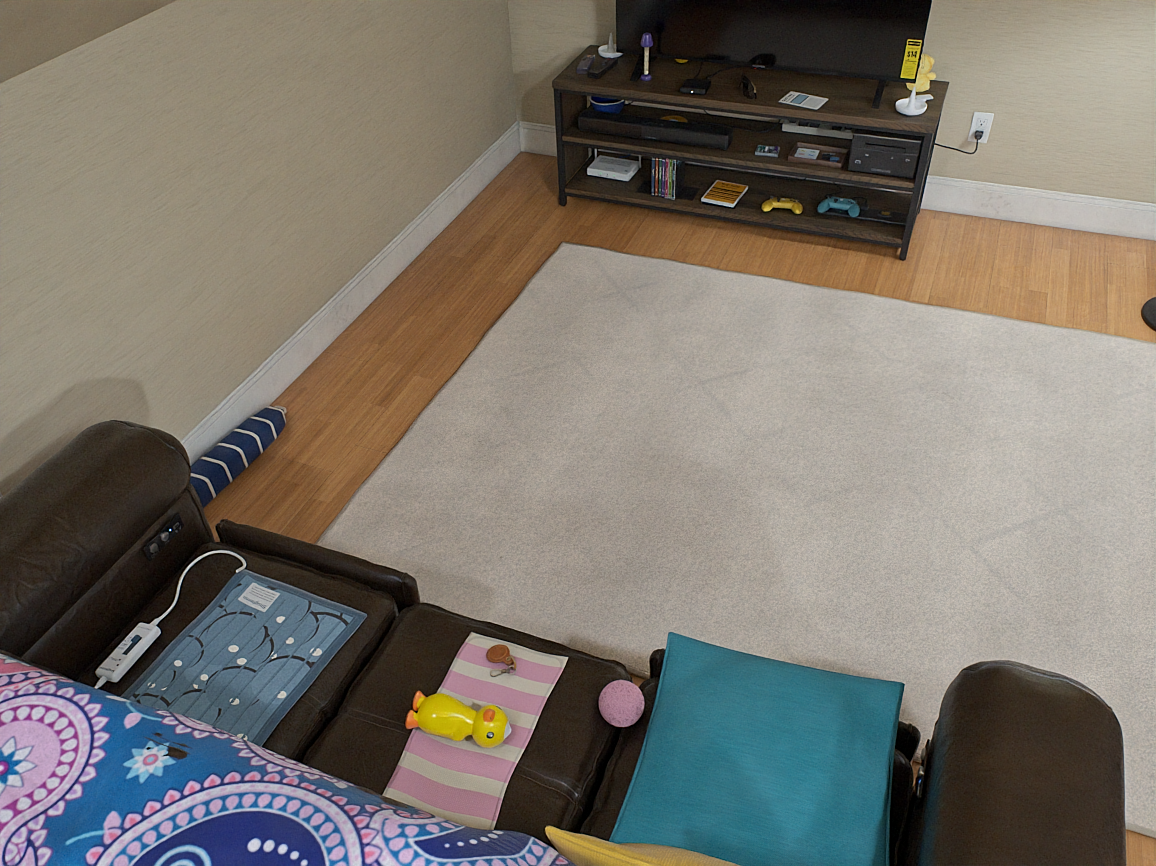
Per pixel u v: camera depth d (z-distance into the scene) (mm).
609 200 4026
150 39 2432
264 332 3098
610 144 3866
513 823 1618
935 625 2424
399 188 3656
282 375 3210
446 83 3808
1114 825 1378
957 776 1439
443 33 3707
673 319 3463
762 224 3835
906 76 3480
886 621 2438
